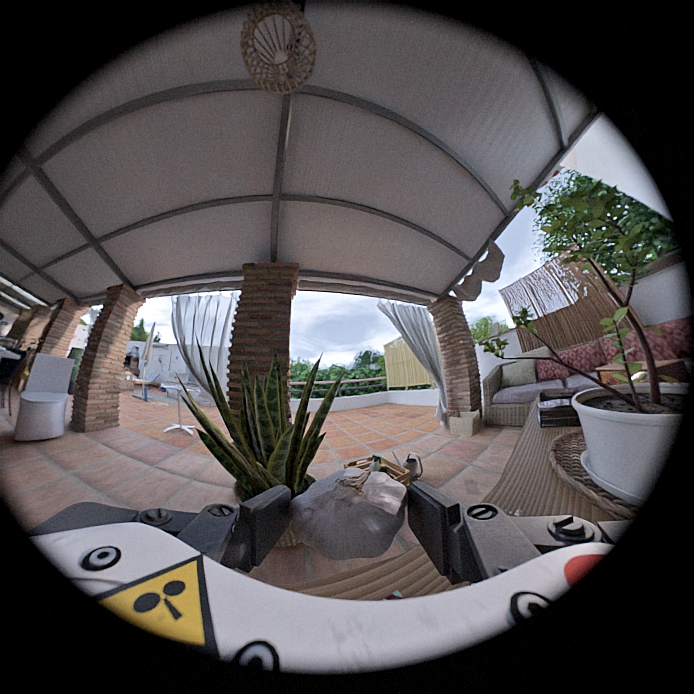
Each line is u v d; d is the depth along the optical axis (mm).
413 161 455
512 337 1189
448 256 1324
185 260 1091
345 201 876
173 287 1240
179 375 4535
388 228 1121
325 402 579
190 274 1281
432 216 901
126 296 859
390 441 1477
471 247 1110
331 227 1135
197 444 1023
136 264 804
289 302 1153
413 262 1492
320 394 5200
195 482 441
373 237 1233
